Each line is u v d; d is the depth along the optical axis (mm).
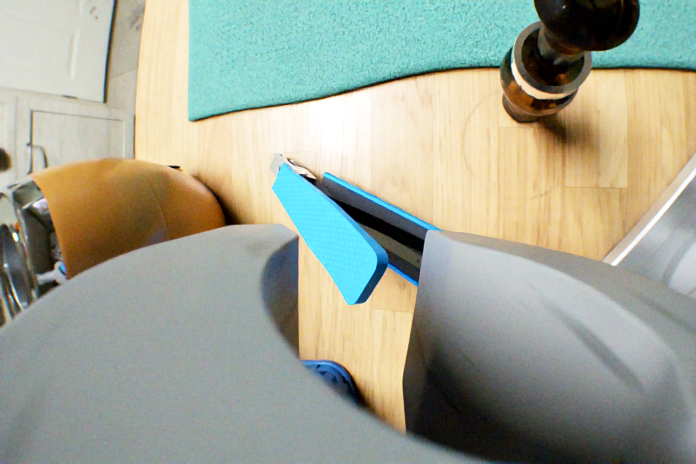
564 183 174
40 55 1237
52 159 1042
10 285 135
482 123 187
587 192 170
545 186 178
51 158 1037
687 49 137
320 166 223
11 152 866
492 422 50
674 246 142
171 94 268
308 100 222
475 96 187
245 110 240
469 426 57
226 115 247
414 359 87
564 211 176
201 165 259
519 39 107
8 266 136
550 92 105
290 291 53
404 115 201
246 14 230
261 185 240
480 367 55
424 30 188
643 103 154
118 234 146
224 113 247
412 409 81
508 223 187
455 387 62
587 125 167
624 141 160
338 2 205
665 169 153
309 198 169
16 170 895
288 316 52
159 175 192
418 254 199
